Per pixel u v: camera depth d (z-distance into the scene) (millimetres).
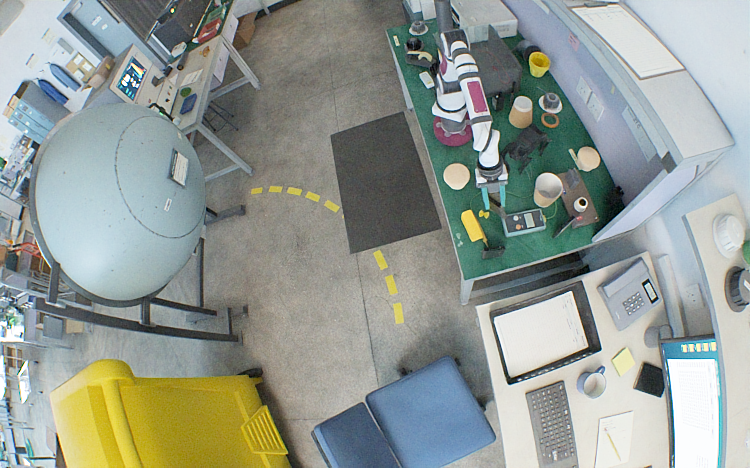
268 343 1943
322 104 2562
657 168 734
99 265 888
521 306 988
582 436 768
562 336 912
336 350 1829
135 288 1081
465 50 673
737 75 324
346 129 2389
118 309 2420
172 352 2097
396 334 1783
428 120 1327
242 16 3283
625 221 808
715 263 421
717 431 352
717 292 401
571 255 1679
